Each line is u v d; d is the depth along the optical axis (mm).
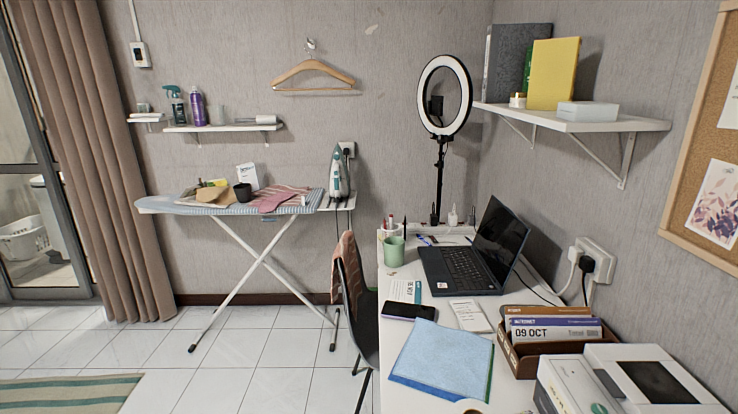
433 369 813
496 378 793
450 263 1251
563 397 610
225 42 1800
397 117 1911
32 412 1585
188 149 1986
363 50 1803
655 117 741
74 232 2288
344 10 1744
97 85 1688
